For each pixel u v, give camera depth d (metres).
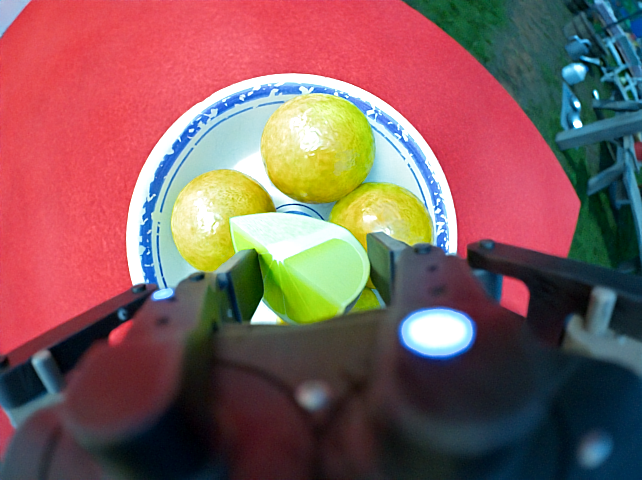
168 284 0.170
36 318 0.183
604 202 1.348
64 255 0.192
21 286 0.177
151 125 0.204
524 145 0.271
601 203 1.340
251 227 0.119
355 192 0.165
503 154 0.264
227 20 0.208
